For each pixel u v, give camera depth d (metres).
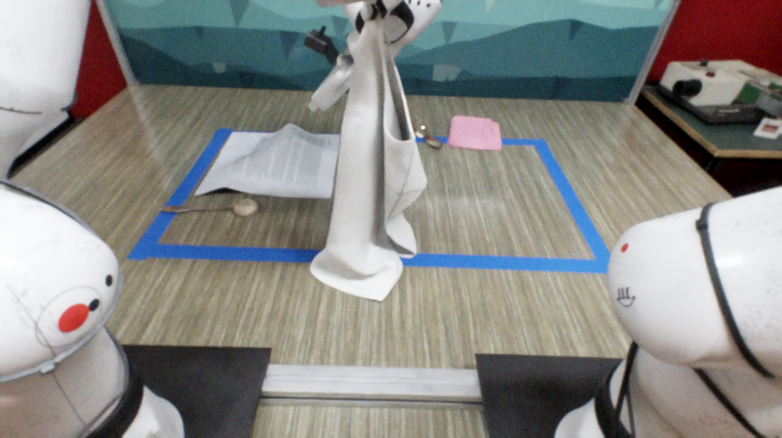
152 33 1.317
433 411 0.593
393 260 0.774
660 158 1.163
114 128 1.182
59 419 0.351
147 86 1.409
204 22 1.295
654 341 0.268
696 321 0.243
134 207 0.918
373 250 0.792
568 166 1.114
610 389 0.431
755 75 1.292
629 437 0.397
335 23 1.292
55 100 0.285
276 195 0.967
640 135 1.264
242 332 0.682
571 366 0.605
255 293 0.745
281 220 0.902
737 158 1.188
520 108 1.385
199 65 1.379
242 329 0.686
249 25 1.299
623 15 1.273
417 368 0.600
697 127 1.246
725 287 0.235
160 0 1.258
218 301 0.729
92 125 1.190
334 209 0.695
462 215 0.937
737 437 0.329
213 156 1.088
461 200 0.981
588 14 1.272
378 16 0.546
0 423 0.324
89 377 0.360
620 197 1.013
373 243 0.803
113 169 1.027
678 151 1.196
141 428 0.432
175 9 1.273
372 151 0.657
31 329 0.232
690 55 1.467
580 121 1.325
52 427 0.351
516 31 1.303
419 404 0.587
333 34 1.313
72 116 1.536
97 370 0.369
